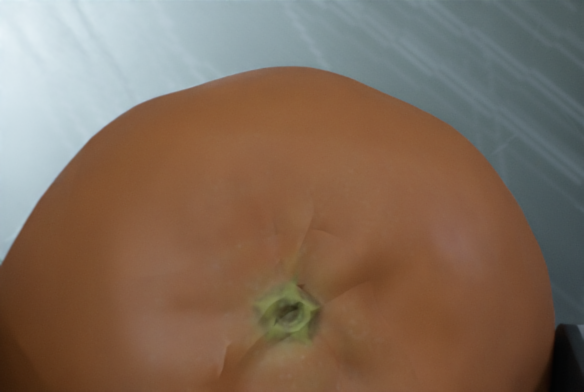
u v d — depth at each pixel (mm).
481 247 146
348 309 140
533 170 201
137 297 138
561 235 199
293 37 202
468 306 143
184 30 201
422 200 144
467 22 206
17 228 191
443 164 149
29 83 197
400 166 145
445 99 202
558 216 200
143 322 137
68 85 197
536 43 206
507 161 201
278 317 139
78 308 140
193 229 140
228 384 137
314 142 144
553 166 201
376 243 141
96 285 139
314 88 152
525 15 207
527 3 208
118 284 138
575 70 206
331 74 159
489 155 201
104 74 198
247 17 203
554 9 208
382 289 141
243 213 140
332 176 142
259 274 139
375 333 140
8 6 199
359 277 140
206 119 146
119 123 154
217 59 200
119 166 145
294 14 203
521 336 148
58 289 142
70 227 144
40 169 194
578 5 208
